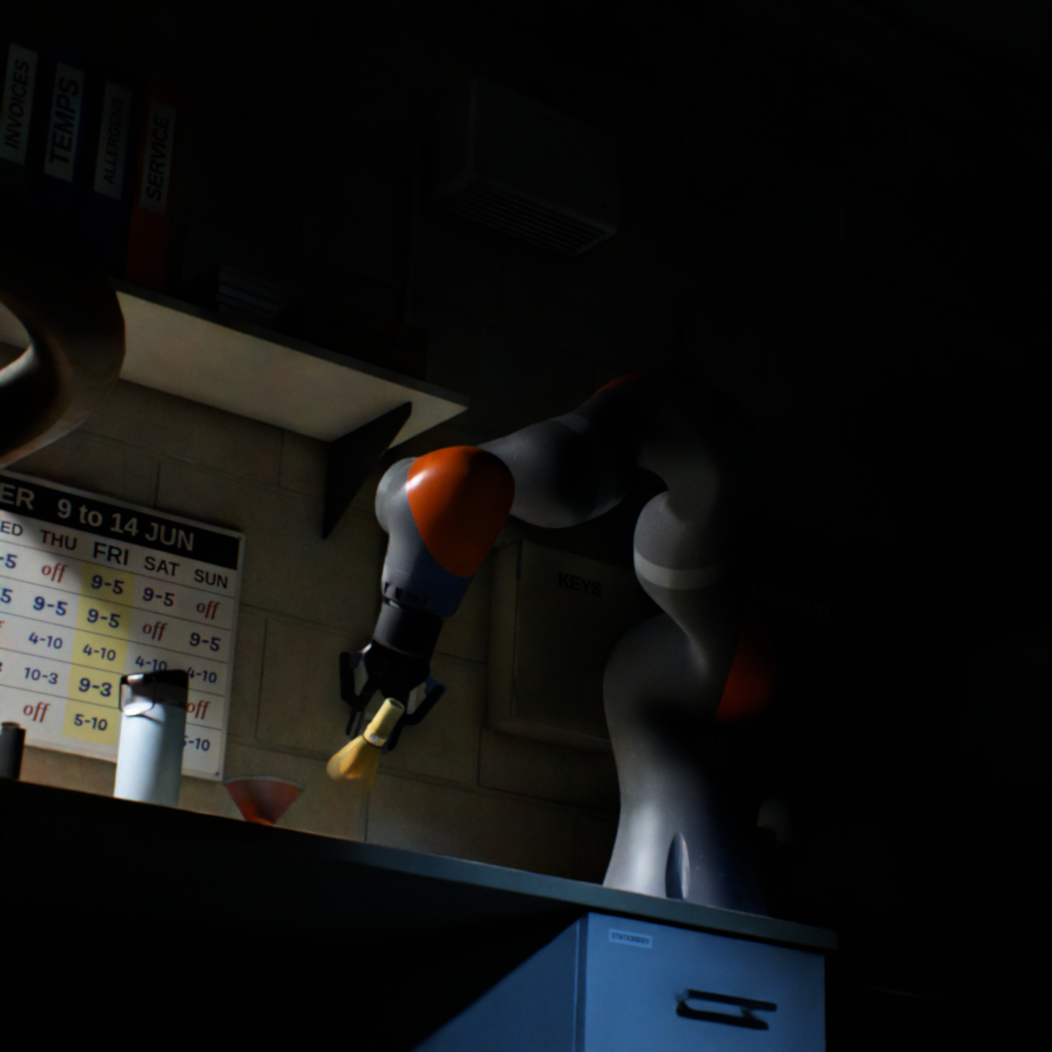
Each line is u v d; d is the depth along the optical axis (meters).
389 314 3.480
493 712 3.372
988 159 4.571
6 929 2.784
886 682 3.977
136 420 3.141
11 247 1.635
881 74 4.400
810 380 4.059
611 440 2.629
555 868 3.401
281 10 3.502
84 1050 2.808
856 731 3.675
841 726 3.656
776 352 4.021
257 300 3.047
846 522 4.021
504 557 3.453
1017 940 3.612
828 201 4.223
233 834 2.379
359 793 3.213
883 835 3.868
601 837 3.473
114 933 2.872
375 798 3.227
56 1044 2.787
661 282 3.883
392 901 2.687
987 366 4.384
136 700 2.713
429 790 3.291
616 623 3.500
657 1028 2.691
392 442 3.325
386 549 3.340
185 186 3.299
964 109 4.533
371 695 2.565
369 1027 3.005
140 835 2.359
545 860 3.393
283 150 3.432
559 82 3.850
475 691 3.392
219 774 3.061
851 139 4.311
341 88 3.538
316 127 3.485
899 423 4.184
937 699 3.887
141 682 2.707
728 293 3.983
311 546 3.272
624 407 2.714
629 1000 2.675
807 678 3.636
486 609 3.448
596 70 3.916
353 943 3.012
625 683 2.975
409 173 3.586
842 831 3.813
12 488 2.978
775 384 3.998
